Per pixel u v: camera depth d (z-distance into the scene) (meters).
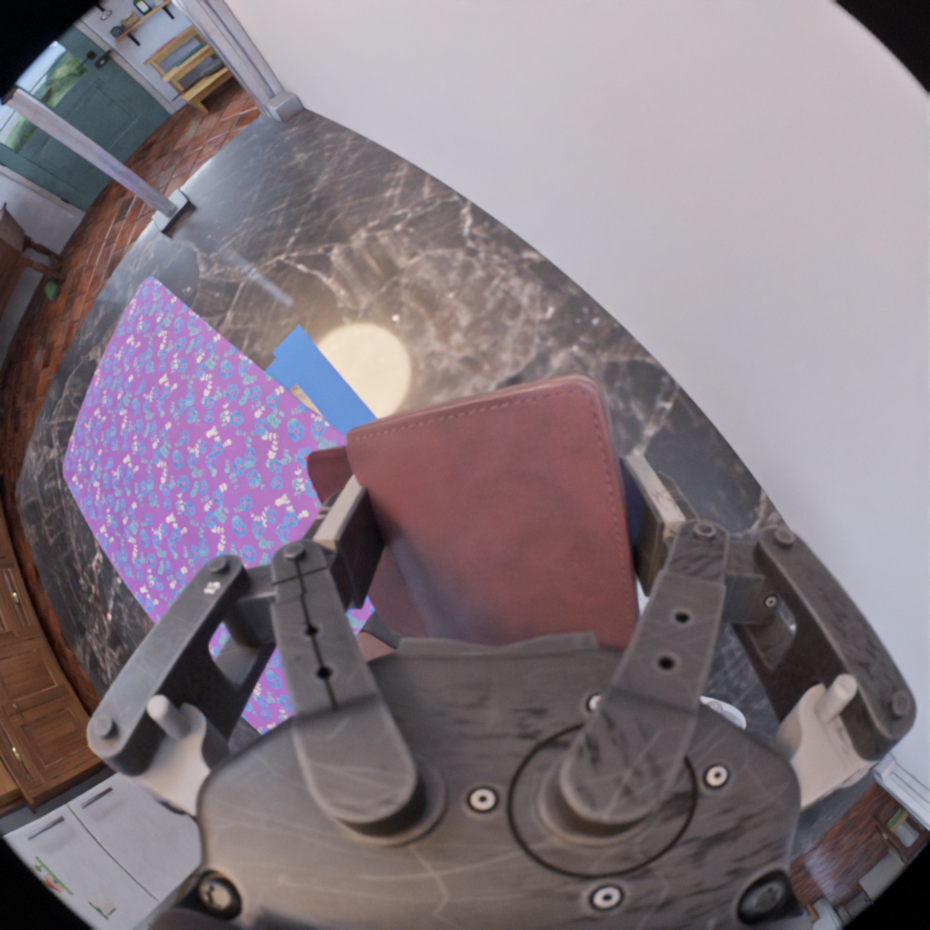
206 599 0.071
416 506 0.110
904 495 0.137
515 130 0.209
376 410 0.360
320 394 0.366
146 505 0.387
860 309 0.108
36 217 1.045
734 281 0.178
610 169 0.184
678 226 0.182
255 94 0.336
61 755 0.815
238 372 0.376
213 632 0.068
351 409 0.362
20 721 0.690
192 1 0.109
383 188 0.369
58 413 0.427
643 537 0.095
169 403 0.387
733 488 0.322
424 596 0.124
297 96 0.365
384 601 0.156
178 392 0.386
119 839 0.660
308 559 0.083
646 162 0.157
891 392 0.116
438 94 0.219
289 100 0.361
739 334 0.209
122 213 1.359
